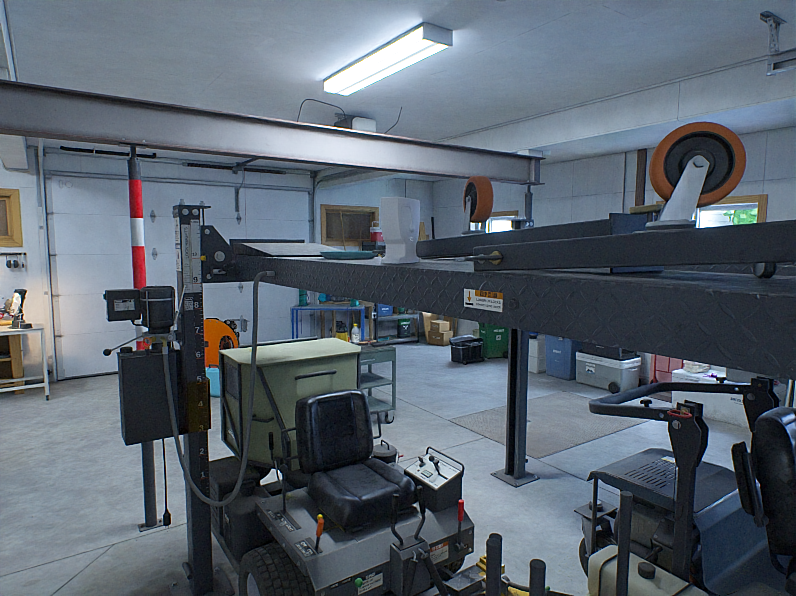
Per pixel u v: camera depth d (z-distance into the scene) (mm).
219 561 3007
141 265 3188
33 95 2839
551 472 4191
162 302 2460
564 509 3609
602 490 3889
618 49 3222
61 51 3292
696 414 2021
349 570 2132
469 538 2488
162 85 3999
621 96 4156
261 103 4507
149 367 2431
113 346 7195
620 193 6905
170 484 3959
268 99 4380
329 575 2090
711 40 3074
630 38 3049
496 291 1140
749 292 731
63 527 3358
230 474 2846
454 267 1418
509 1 2588
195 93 4211
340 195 9042
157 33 3002
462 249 1591
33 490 3855
